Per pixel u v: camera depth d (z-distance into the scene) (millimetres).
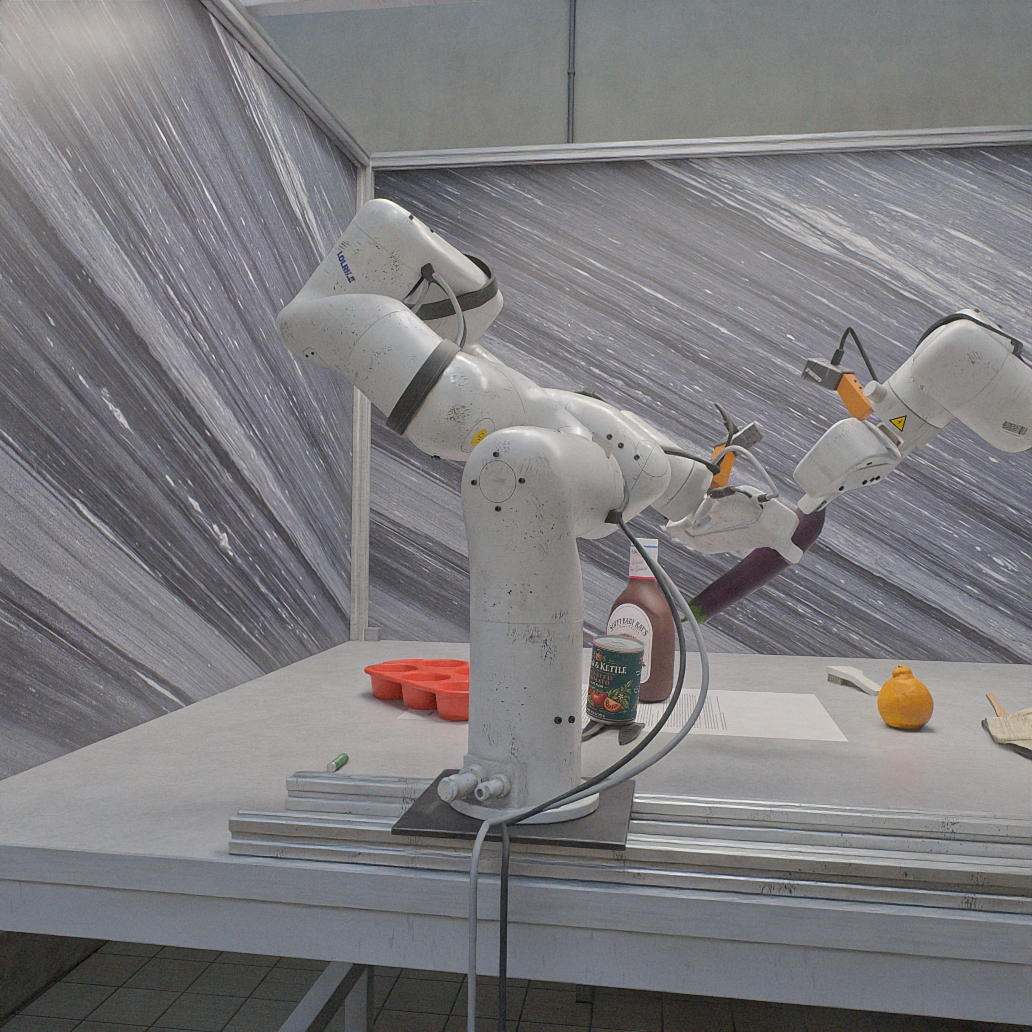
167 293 1336
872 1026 2214
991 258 1926
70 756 1121
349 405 2079
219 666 1507
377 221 949
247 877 801
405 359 864
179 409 1374
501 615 809
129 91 1237
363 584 2101
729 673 1761
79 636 1152
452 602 2100
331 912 800
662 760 1145
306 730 1268
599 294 2048
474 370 869
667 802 879
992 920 710
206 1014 2221
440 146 2803
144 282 1279
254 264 1606
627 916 752
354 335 885
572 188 2056
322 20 2848
